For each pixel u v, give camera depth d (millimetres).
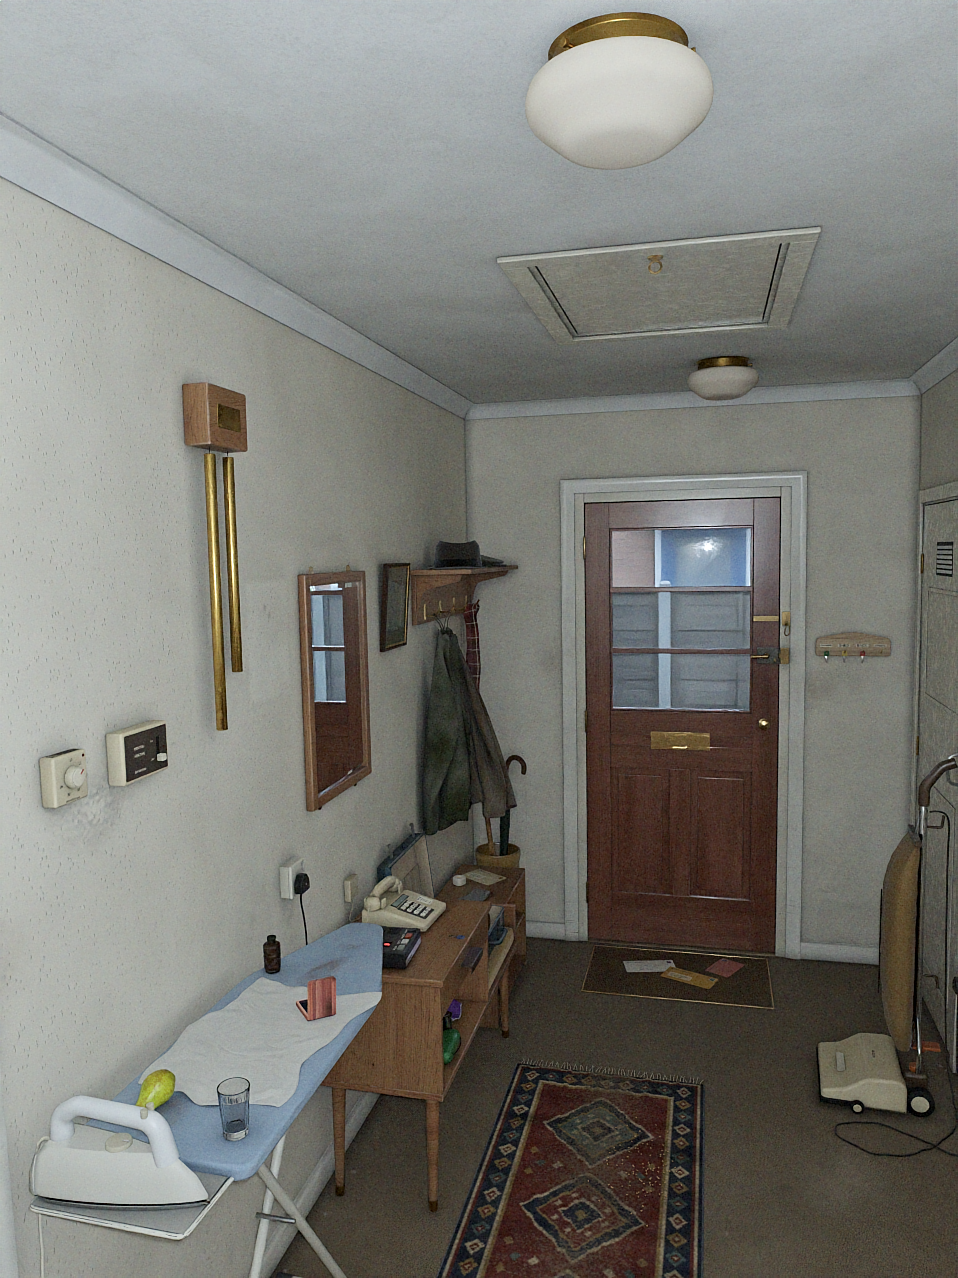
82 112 1363
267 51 1211
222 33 1166
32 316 1511
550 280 2285
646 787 4186
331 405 2725
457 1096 3097
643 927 4247
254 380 2260
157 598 1865
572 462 4123
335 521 2758
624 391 3910
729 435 3948
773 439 3906
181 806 1952
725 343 3022
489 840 4135
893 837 3940
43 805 1535
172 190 1666
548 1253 2379
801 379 3698
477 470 4232
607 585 4137
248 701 2238
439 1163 2754
